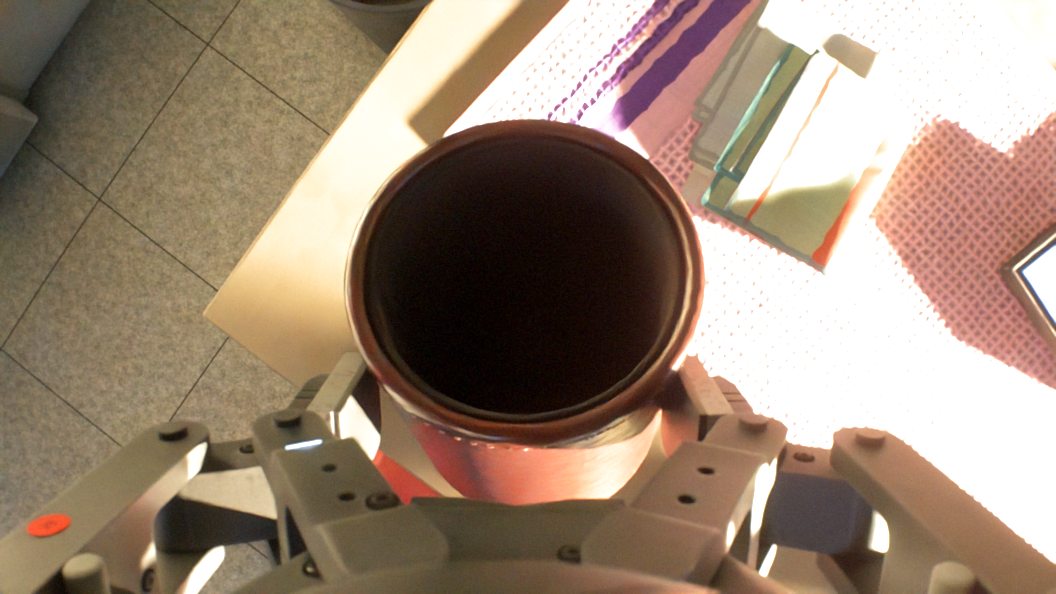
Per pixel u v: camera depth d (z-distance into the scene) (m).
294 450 0.114
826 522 0.128
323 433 0.132
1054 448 0.470
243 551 1.239
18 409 1.236
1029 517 0.471
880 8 0.463
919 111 0.465
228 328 0.475
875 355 0.469
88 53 1.218
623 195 0.183
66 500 0.108
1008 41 0.463
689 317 0.158
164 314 1.229
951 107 0.464
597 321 0.258
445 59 0.469
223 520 0.131
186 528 0.129
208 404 1.233
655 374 0.154
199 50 1.217
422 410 0.154
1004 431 0.470
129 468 0.118
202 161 1.222
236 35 1.216
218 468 0.130
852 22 0.463
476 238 0.215
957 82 0.464
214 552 0.133
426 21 0.469
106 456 1.237
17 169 1.225
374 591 0.050
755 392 0.470
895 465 0.120
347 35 1.214
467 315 0.251
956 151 0.465
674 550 0.085
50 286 1.230
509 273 0.240
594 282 0.234
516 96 0.467
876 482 0.115
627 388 0.154
